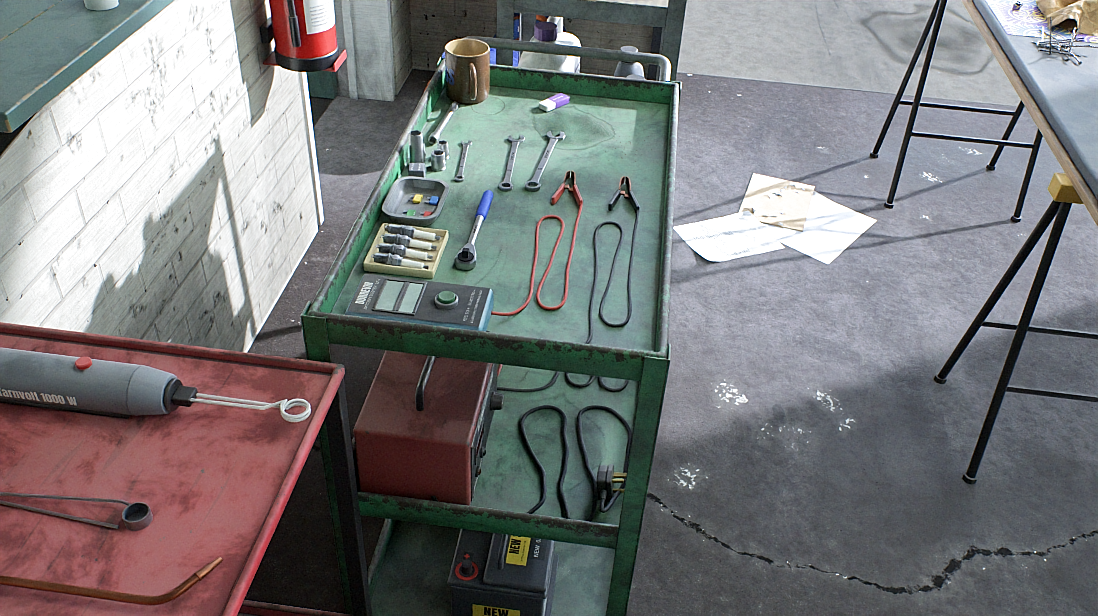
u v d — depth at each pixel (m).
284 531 1.950
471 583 1.533
